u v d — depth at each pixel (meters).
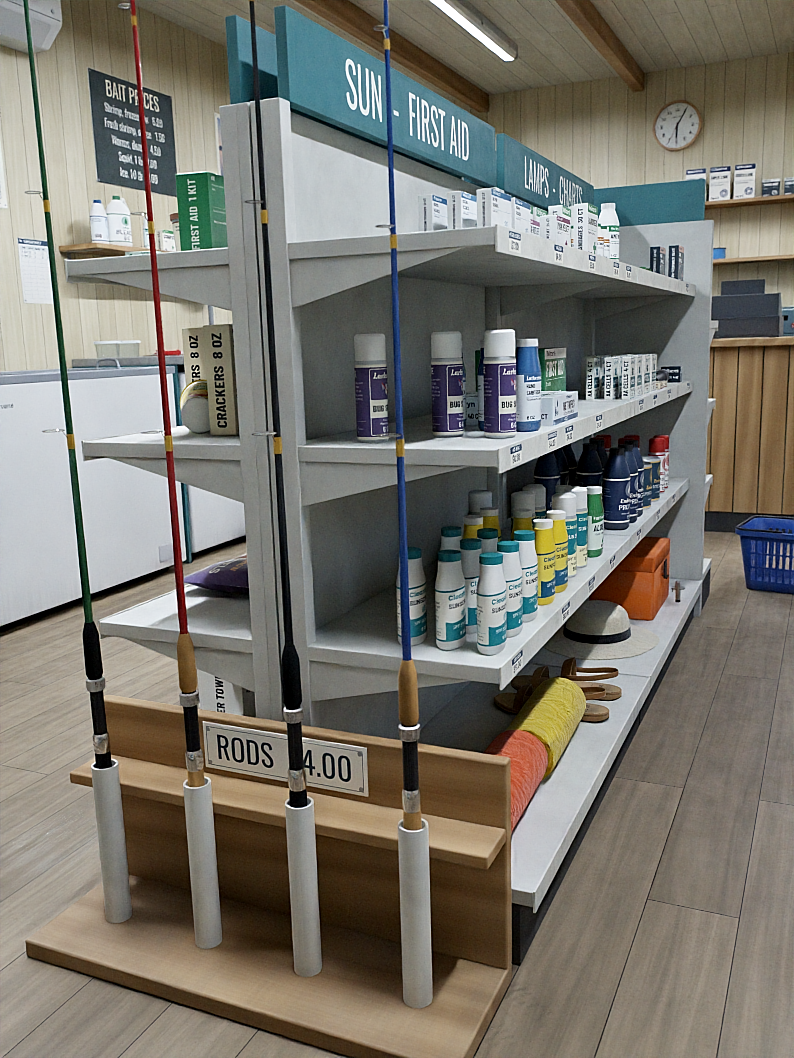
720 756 2.180
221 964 1.452
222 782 1.545
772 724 2.348
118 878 1.552
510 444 1.373
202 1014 1.388
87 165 4.407
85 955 1.483
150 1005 1.410
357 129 1.586
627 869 1.730
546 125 6.428
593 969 1.460
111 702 1.644
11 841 1.897
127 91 4.618
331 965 1.441
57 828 1.943
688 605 2.926
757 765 2.129
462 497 2.219
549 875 1.511
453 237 1.298
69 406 1.414
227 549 4.575
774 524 3.727
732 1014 1.355
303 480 1.470
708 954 1.487
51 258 1.370
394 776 1.434
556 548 1.770
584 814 1.723
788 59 5.773
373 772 1.448
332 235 1.587
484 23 4.956
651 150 6.187
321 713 1.641
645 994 1.401
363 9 4.802
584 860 1.765
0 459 3.212
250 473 1.503
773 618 3.213
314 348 1.552
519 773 1.634
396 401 1.190
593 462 2.436
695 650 2.913
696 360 3.102
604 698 2.182
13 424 3.255
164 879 1.671
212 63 5.228
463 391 1.623
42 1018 1.390
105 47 4.473
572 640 2.573
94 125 4.428
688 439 3.159
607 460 2.350
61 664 2.963
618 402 2.192
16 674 2.884
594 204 3.170
